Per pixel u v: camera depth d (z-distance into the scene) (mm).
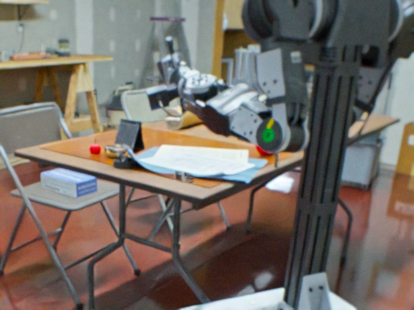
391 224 3292
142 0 5634
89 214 3355
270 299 1390
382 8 900
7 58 3915
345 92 979
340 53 904
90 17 5167
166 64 1107
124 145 1741
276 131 874
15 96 4787
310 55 939
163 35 5378
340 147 1038
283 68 860
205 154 1717
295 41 866
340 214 3444
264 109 924
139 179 1448
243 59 6536
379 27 914
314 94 1013
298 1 851
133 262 2560
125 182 1457
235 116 941
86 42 5226
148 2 5712
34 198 2224
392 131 4665
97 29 5282
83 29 5147
